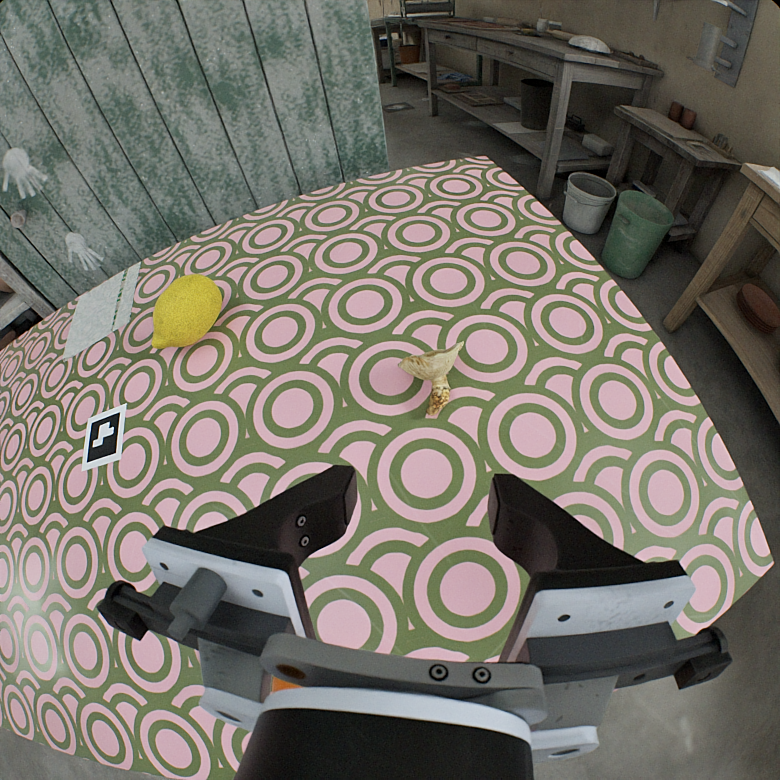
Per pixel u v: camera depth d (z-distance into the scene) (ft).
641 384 0.976
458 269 1.279
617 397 0.967
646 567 0.214
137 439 1.084
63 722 0.572
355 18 1.181
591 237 4.912
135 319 1.396
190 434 1.069
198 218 1.945
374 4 10.922
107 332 1.371
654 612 0.196
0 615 0.753
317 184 2.053
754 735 1.334
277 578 0.230
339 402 1.064
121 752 0.553
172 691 0.681
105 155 1.321
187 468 1.012
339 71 1.441
